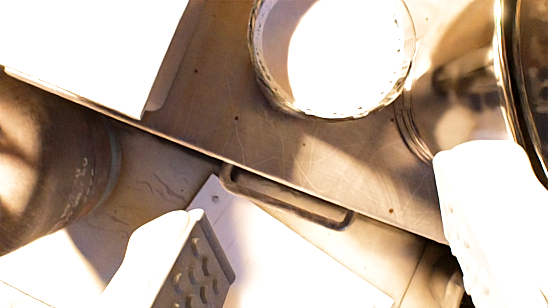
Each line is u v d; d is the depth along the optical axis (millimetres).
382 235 1193
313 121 338
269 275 1157
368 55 214
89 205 854
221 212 1140
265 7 206
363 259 1191
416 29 343
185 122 330
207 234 69
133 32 241
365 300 1183
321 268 1168
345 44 212
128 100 243
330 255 1182
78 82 240
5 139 546
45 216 623
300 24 210
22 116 569
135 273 56
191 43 328
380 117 343
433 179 349
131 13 241
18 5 234
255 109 334
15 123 558
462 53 198
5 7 233
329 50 212
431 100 243
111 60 241
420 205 348
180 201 1143
